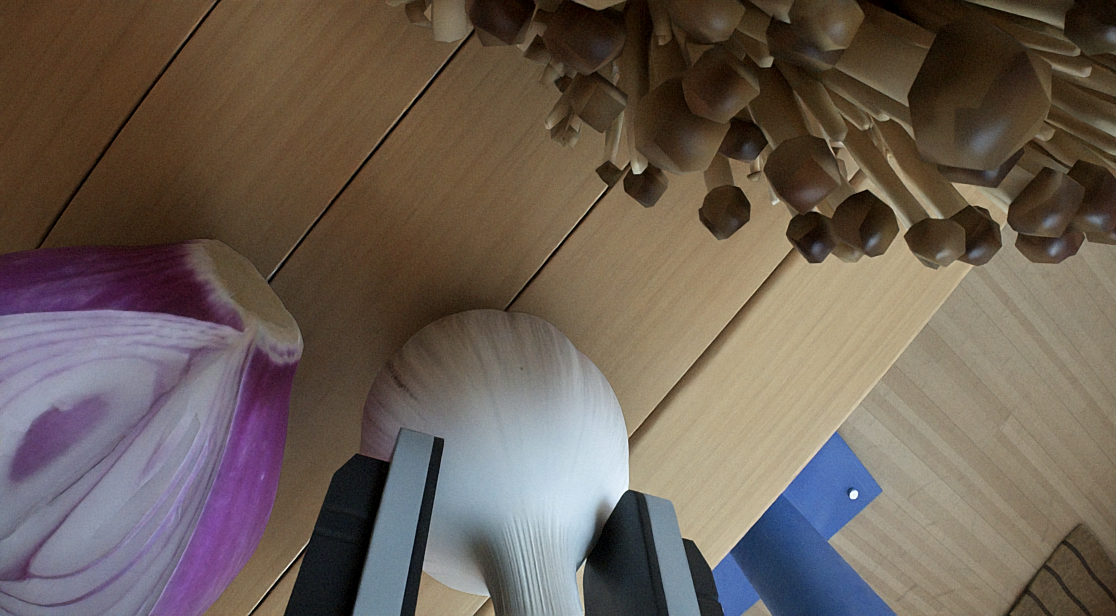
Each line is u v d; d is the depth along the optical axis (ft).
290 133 0.439
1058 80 0.182
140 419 0.325
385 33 0.437
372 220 0.457
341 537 0.264
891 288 0.524
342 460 0.483
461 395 0.354
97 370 0.297
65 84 0.411
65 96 0.412
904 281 0.525
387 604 0.231
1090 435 4.247
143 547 0.295
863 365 0.532
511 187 0.467
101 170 0.424
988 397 4.046
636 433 0.518
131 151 0.425
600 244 0.483
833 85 0.227
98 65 0.412
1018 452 4.165
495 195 0.466
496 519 0.324
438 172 0.458
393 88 0.444
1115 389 4.214
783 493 3.891
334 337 0.467
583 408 0.368
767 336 0.515
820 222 0.223
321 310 0.462
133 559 0.295
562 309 0.488
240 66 0.427
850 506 3.980
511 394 0.356
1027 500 4.253
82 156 0.421
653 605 0.280
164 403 0.325
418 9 0.246
